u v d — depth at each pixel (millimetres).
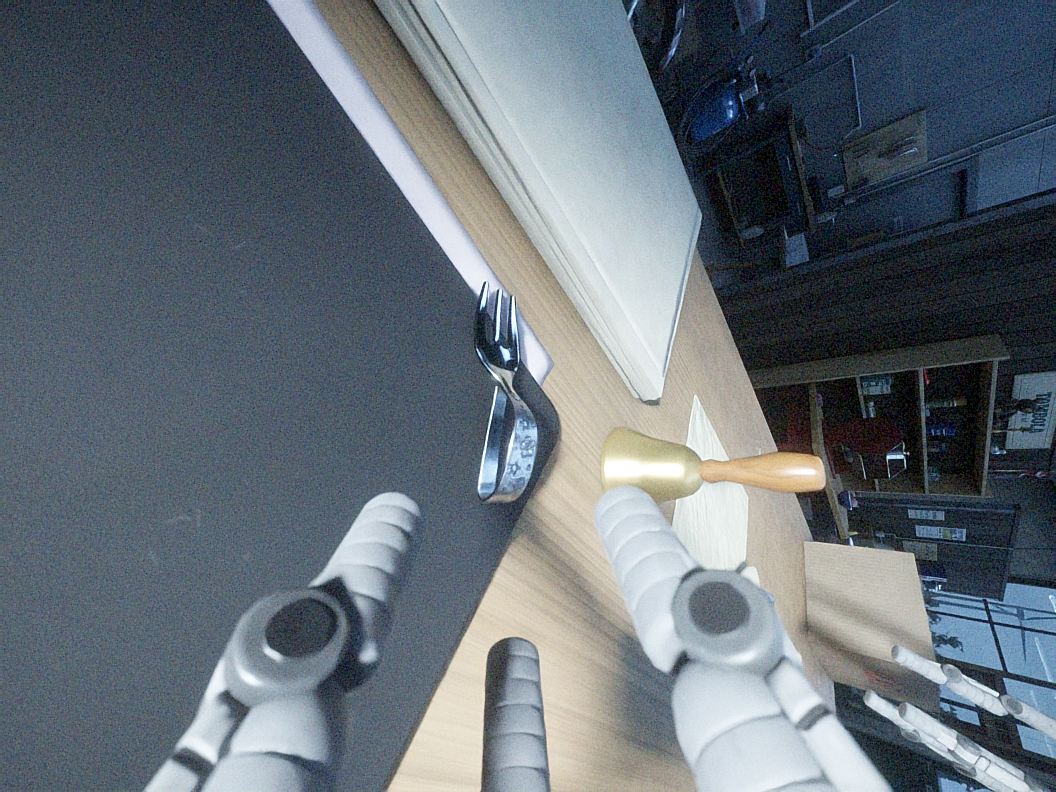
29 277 84
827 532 4807
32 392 82
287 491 115
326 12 150
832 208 4222
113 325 93
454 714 152
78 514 85
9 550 77
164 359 99
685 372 406
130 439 92
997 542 4319
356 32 159
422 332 159
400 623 136
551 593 203
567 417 235
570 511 225
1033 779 295
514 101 197
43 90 89
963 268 1996
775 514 650
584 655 217
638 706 252
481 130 191
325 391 127
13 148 85
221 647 99
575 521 228
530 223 216
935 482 3065
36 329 84
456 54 169
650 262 309
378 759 124
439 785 143
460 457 165
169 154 105
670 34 2020
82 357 88
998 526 4129
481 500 162
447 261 174
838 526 2857
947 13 2979
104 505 88
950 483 3006
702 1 2694
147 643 90
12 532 78
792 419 2616
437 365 162
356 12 161
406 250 158
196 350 104
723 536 424
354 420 133
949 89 3265
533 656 104
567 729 199
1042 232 1774
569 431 235
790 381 2744
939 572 4995
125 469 91
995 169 3520
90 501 86
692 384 418
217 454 104
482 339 179
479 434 175
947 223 1883
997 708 339
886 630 668
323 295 131
